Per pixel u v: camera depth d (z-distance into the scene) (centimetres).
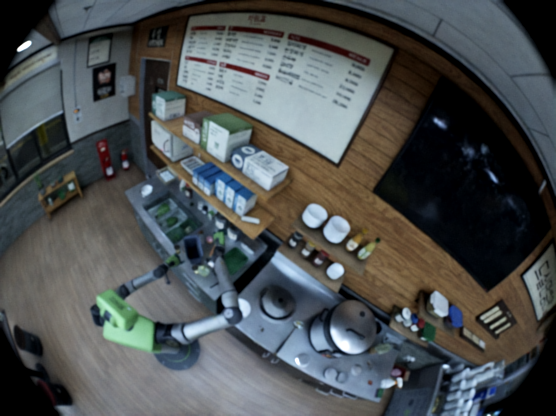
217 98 118.3
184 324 71.2
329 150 95.4
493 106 35.0
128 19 97.0
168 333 64.4
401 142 73.3
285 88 90.6
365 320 104.4
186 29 98.0
